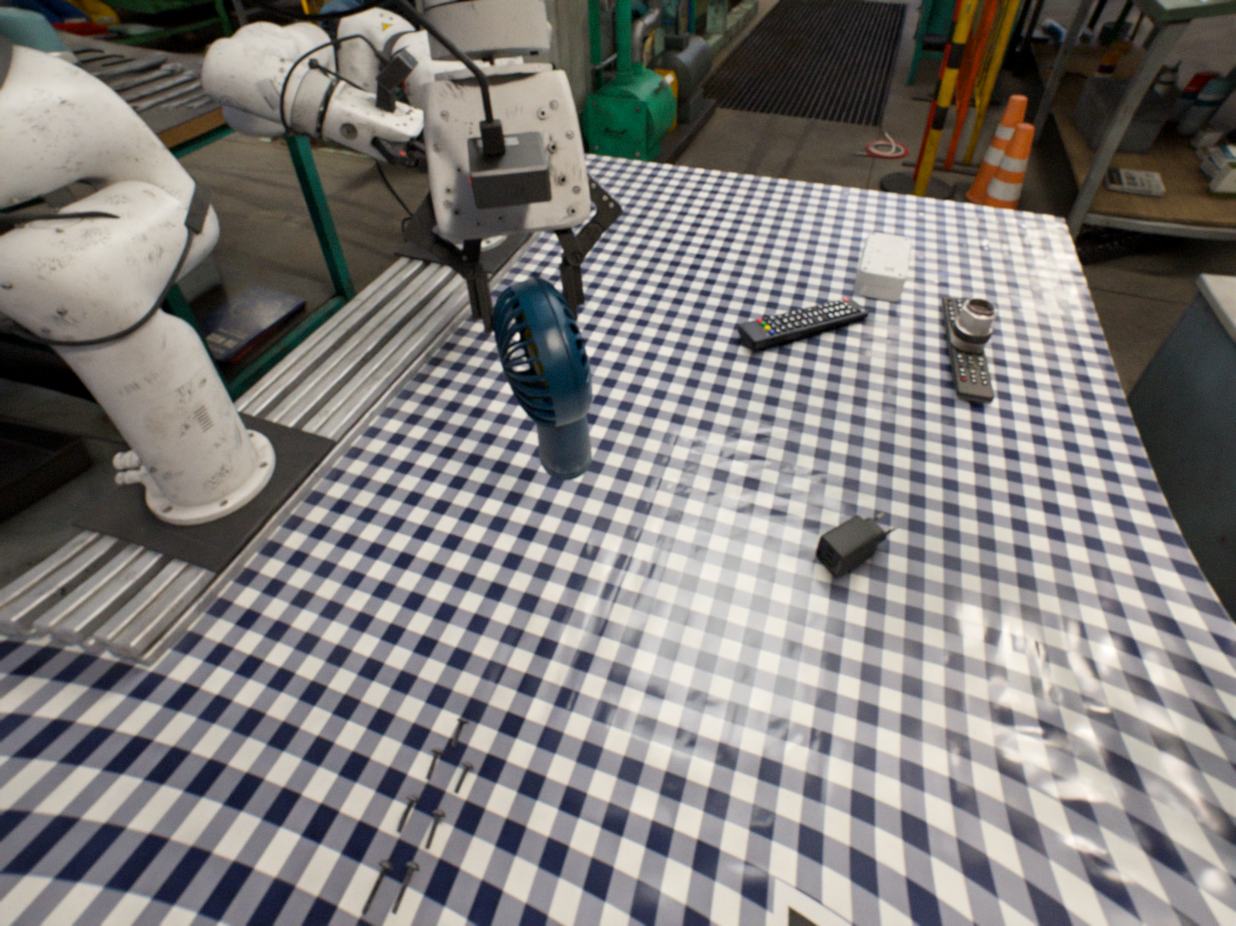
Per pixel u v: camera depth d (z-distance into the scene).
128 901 0.506
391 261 2.562
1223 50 4.421
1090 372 0.907
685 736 0.557
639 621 0.638
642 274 1.115
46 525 1.489
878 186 3.012
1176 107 2.929
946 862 0.495
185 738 0.566
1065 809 0.524
